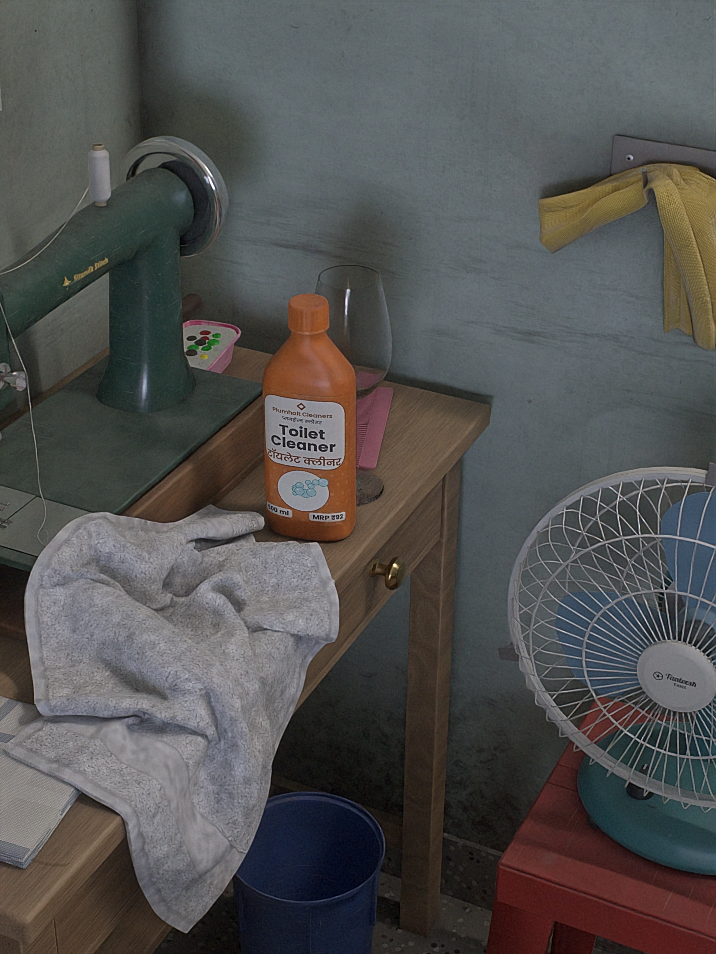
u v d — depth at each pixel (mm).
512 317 1782
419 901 2129
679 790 1509
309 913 1916
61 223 1782
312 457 1516
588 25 1598
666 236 1573
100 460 1544
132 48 1826
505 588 1954
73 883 1195
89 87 1769
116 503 1478
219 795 1344
